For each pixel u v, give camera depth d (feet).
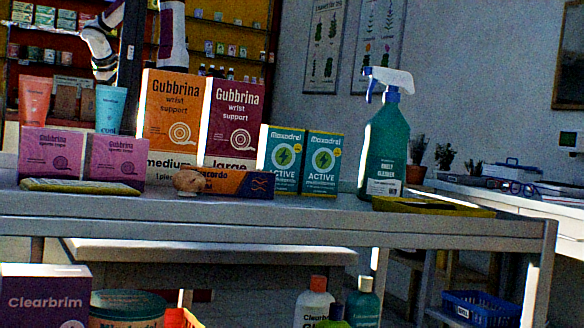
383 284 4.562
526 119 10.462
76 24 17.075
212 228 2.535
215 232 2.542
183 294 7.937
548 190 8.746
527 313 3.312
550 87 10.084
